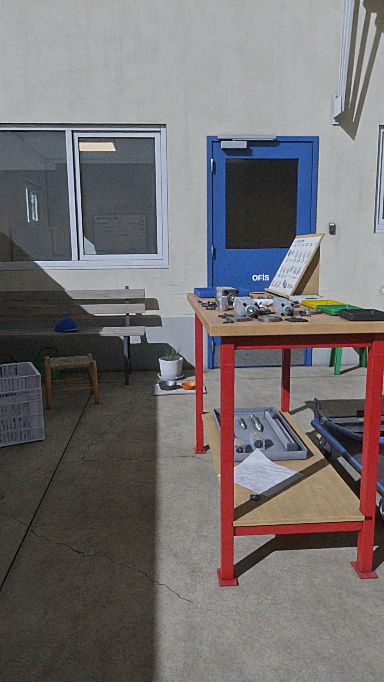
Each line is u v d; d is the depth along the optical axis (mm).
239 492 1827
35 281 4451
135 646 1395
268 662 1336
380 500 2003
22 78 4152
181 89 4249
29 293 4363
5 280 4433
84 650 1383
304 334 1504
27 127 4250
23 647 1396
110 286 4502
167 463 2601
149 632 1446
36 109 4201
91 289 4496
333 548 1843
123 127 4300
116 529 1986
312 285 2259
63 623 1485
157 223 4480
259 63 4253
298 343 1545
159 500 2214
